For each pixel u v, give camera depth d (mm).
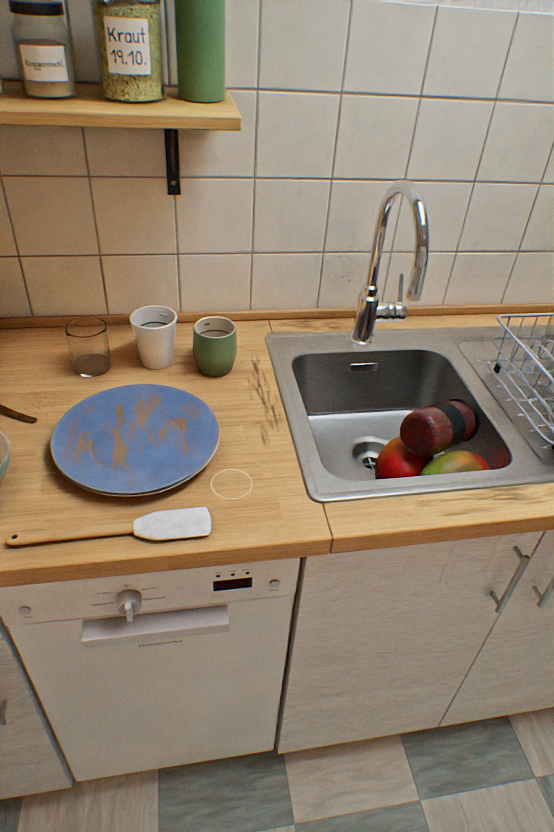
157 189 1061
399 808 1338
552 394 1083
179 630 875
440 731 1480
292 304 1264
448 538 856
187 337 1188
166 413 973
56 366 1079
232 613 932
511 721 1511
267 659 1047
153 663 987
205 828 1282
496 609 1001
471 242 1244
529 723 1510
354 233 1185
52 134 974
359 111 1037
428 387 1261
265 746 1298
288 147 1055
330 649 1049
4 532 775
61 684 979
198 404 978
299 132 1042
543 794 1380
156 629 870
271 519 825
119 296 1181
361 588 938
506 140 1117
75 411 942
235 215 1118
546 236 1267
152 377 1072
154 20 799
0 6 855
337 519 833
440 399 1230
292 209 1130
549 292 1365
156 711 1100
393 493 876
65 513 808
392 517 843
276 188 1099
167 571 828
